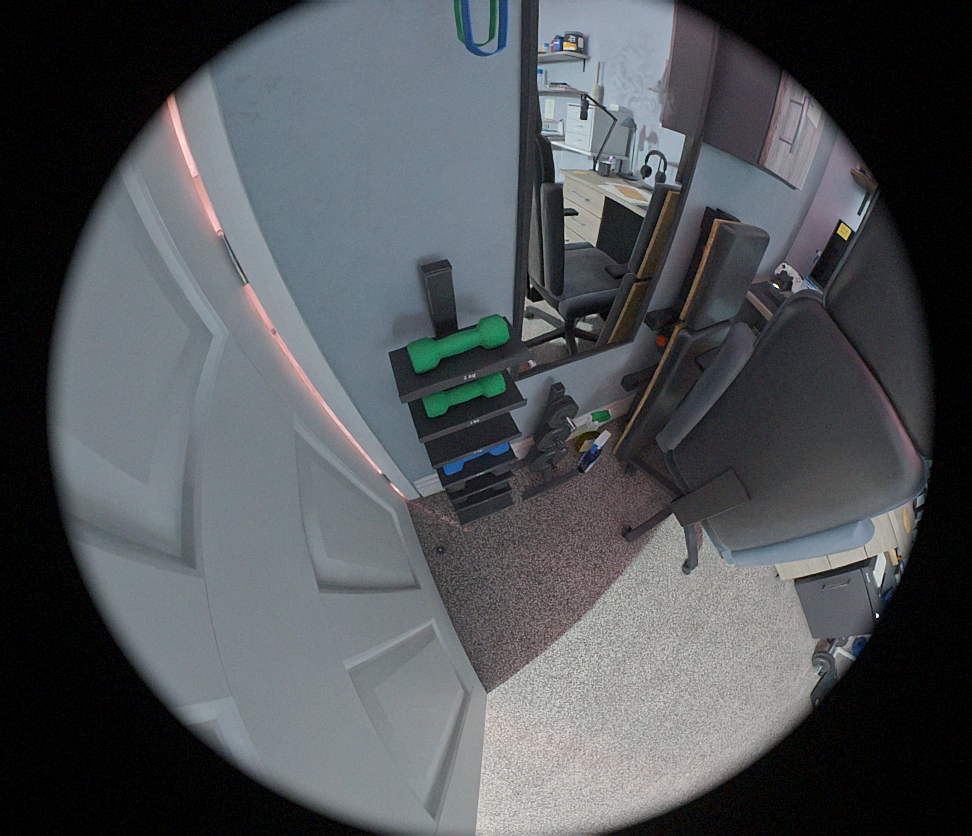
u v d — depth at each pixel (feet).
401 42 0.480
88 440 0.184
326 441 1.714
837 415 0.641
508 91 0.787
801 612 2.188
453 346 1.452
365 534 1.781
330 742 0.372
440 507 3.721
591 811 1.040
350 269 1.260
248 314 1.031
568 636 2.769
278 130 0.585
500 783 1.520
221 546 0.507
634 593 2.996
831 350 0.607
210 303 0.720
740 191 1.551
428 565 3.305
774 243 2.364
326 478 1.528
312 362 1.528
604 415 3.400
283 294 1.134
